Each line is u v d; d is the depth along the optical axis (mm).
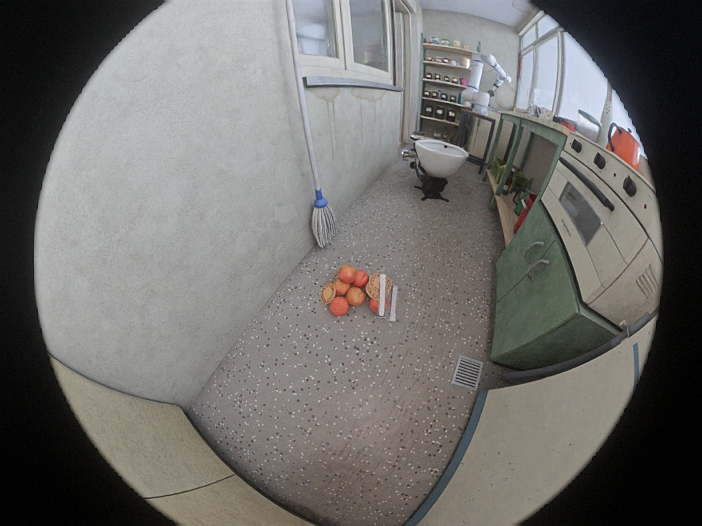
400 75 1620
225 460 319
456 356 607
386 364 627
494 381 497
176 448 176
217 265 532
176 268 389
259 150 514
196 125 289
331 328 741
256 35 227
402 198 1349
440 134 2335
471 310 729
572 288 226
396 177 1600
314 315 784
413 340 679
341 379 601
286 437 443
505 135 1481
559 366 201
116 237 194
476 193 1415
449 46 1065
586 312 171
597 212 145
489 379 510
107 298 178
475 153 1935
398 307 783
